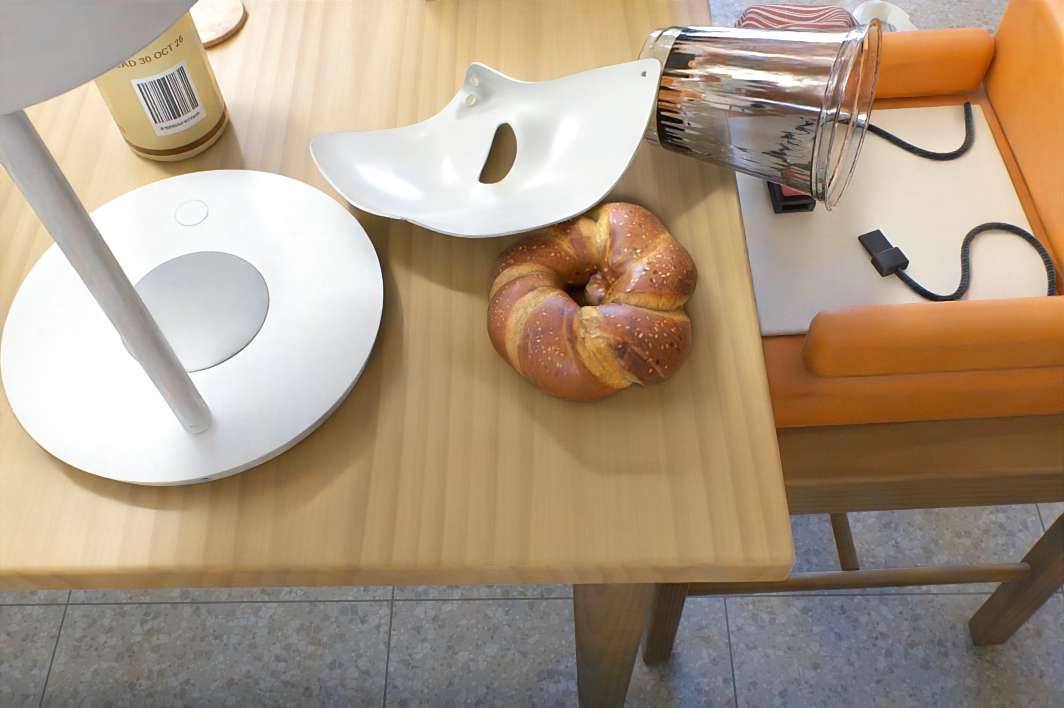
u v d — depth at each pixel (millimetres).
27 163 309
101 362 479
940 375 728
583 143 539
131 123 546
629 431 466
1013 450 773
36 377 476
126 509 453
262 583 448
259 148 579
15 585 451
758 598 1185
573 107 546
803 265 774
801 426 776
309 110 595
